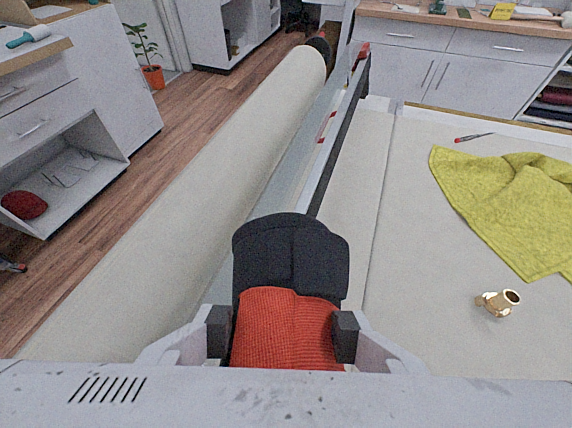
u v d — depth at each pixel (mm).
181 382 67
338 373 73
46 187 1676
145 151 2069
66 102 1340
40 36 1131
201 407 60
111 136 1655
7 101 1122
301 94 594
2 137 1141
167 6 2485
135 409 59
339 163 620
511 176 591
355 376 73
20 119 1182
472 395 68
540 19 1364
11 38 1154
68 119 1372
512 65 1497
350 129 709
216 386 66
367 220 513
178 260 311
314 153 642
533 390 71
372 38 1635
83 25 1407
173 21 2576
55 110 1303
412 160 630
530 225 495
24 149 1228
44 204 1559
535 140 689
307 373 73
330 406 62
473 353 367
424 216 521
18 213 1488
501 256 461
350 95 542
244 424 57
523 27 1346
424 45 1569
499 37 1427
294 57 651
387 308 405
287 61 640
